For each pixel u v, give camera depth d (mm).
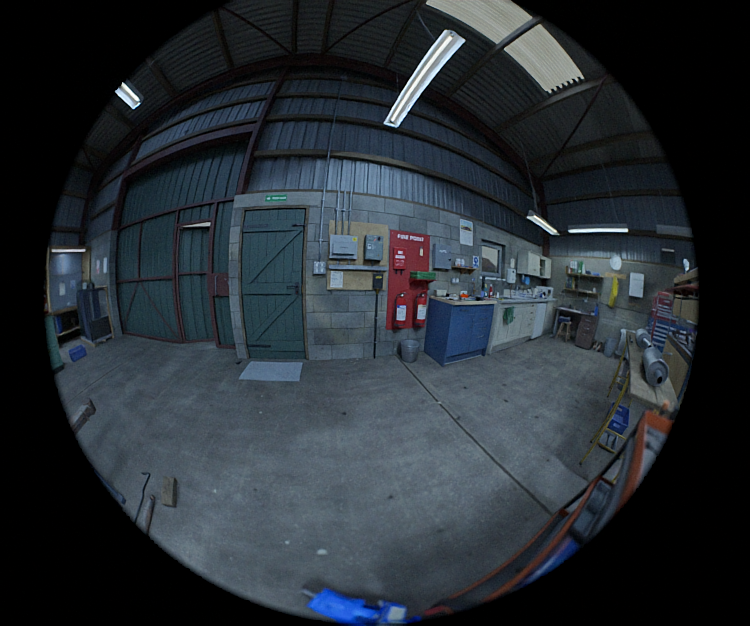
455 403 1494
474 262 2820
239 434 908
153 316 1742
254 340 2107
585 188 1855
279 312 2156
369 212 2261
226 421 983
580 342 2112
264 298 2098
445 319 2262
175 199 1617
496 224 3129
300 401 1485
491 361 2286
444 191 2732
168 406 791
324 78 1730
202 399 1105
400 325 2400
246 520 290
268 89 1559
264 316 2126
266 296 2102
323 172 2197
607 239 1624
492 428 1071
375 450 1007
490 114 2142
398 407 1501
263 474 650
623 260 1239
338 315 2357
